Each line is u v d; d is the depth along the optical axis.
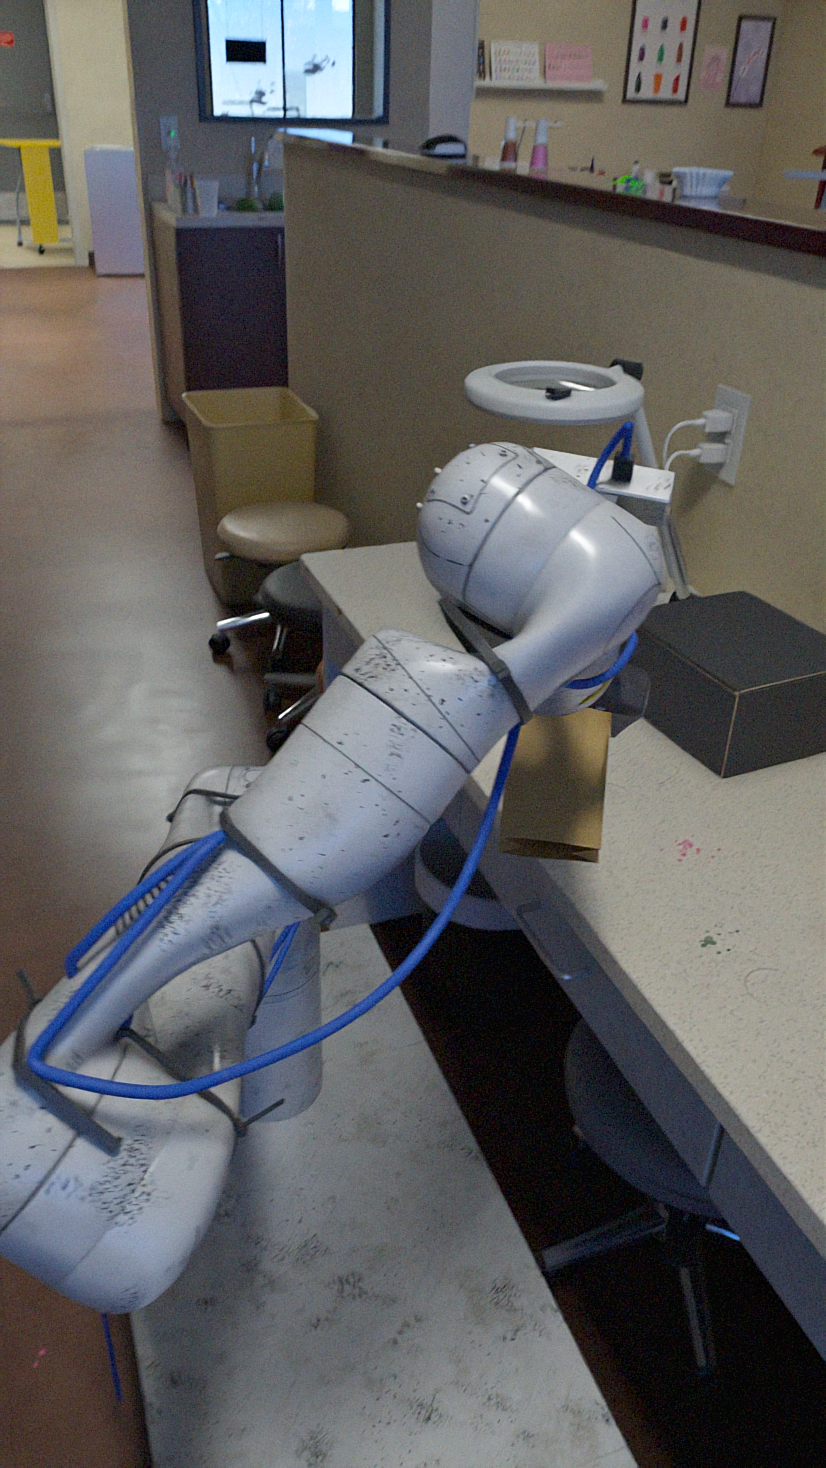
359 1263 0.858
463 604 0.518
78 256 8.502
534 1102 1.655
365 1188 0.916
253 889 0.431
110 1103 0.428
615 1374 1.309
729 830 1.057
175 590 3.250
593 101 6.684
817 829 1.063
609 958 0.909
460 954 1.699
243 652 2.915
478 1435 0.752
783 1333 1.358
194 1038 0.536
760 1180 0.808
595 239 1.667
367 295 2.619
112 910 0.427
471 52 4.683
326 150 2.668
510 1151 1.578
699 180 1.512
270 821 0.436
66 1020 0.412
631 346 1.623
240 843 0.431
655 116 6.863
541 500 0.445
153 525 3.709
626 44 6.591
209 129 4.338
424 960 1.915
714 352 1.446
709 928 0.933
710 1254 1.448
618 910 0.950
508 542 0.444
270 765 0.456
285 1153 0.944
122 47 7.960
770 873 1.001
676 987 0.871
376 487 2.780
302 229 3.007
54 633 2.980
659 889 0.977
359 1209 0.899
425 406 2.395
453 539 0.454
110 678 2.769
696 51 6.760
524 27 6.343
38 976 1.854
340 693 0.449
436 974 1.768
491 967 1.697
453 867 1.844
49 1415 1.251
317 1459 0.736
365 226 2.558
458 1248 0.872
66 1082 0.407
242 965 0.589
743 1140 0.765
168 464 4.289
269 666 2.789
